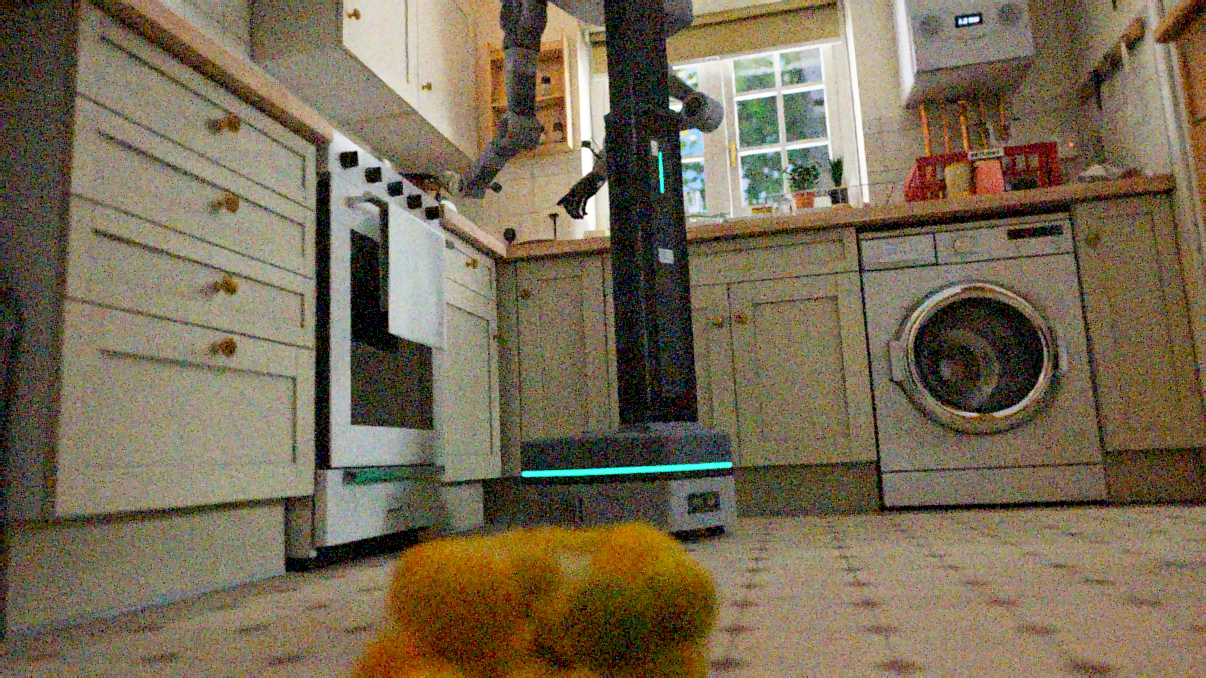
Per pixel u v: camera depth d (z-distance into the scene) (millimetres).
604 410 2615
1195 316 2238
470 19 3467
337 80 2613
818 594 1091
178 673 815
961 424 2353
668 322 1917
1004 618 891
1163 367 2271
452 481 2296
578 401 2648
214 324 1358
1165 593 988
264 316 1503
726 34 3445
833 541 1706
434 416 2092
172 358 1259
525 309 2724
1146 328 2294
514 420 2681
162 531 1297
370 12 2595
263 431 1474
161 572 1288
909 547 1547
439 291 2029
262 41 2461
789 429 2482
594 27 3551
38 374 1072
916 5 2861
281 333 1537
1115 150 2653
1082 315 2356
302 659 851
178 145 1309
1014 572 1197
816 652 780
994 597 1013
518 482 2717
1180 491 2271
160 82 1292
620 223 1956
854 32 3180
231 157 1435
